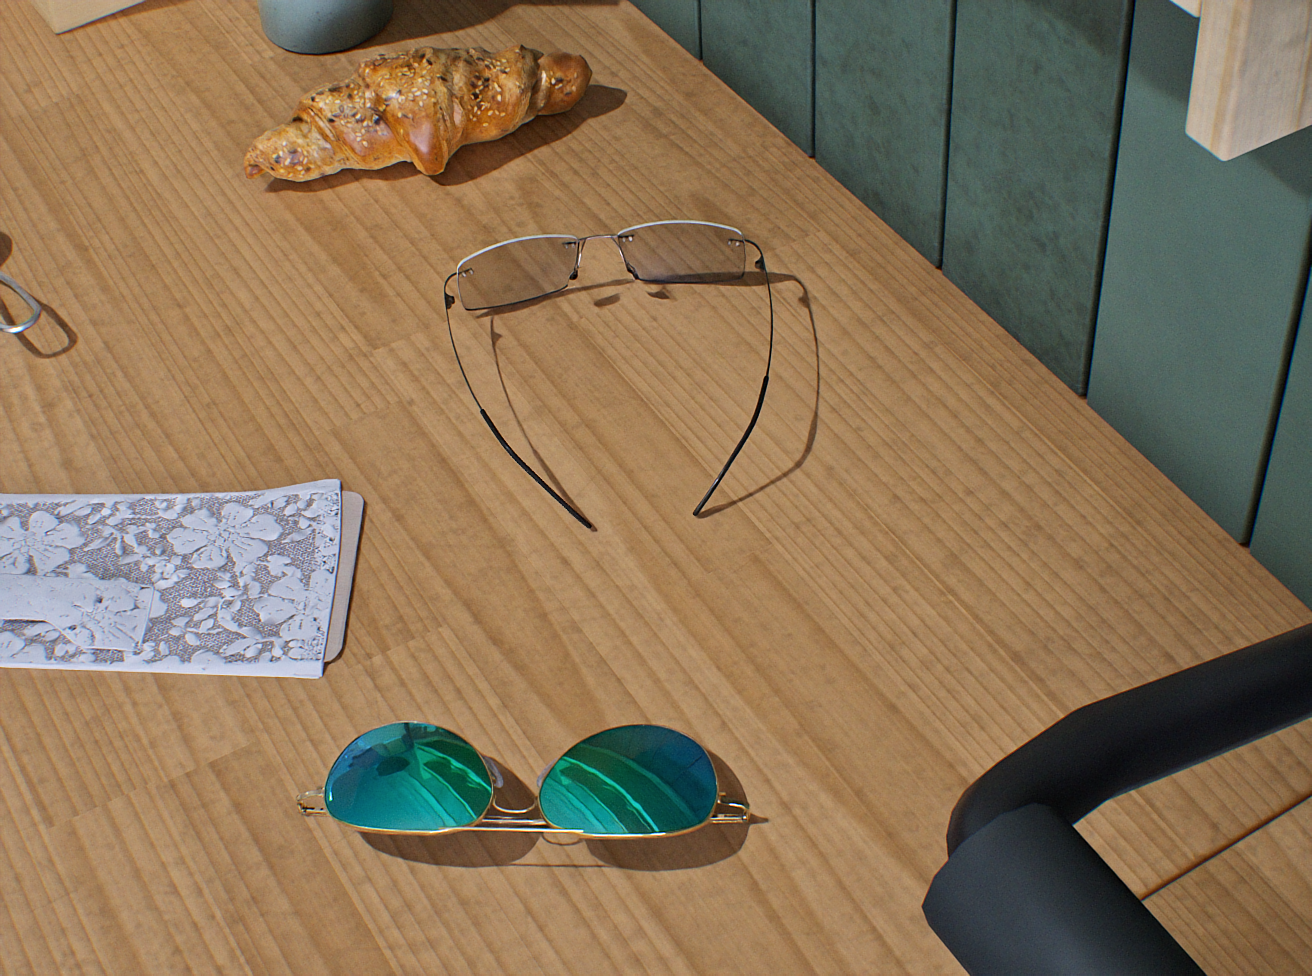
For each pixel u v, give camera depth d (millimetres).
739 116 955
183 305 877
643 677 714
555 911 646
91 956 641
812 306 853
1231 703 226
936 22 784
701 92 971
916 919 636
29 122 990
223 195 934
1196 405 729
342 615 740
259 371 843
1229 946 620
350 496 784
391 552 764
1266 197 648
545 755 692
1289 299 658
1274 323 670
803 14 875
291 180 929
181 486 796
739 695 706
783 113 928
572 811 650
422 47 932
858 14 834
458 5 1041
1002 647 715
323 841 670
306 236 907
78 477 803
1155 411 755
